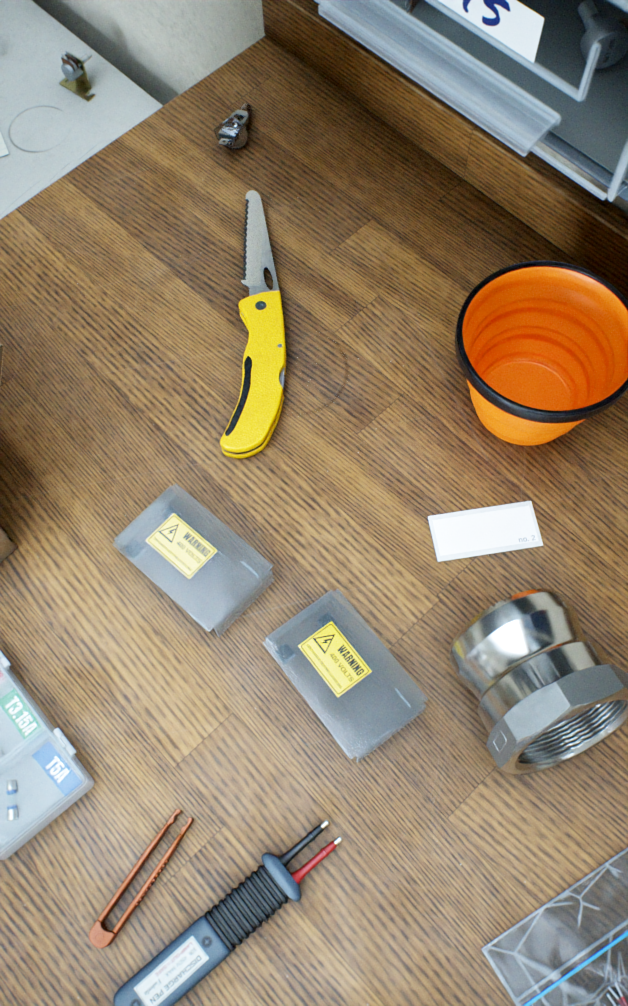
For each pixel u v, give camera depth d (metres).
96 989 0.430
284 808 0.460
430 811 0.457
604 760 0.465
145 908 0.443
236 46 0.746
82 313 0.582
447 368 0.559
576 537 0.513
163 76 0.879
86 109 0.867
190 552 0.499
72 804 0.463
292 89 0.654
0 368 0.403
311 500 0.527
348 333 0.571
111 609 0.504
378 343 0.568
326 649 0.475
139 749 0.473
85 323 0.579
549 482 0.527
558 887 0.442
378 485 0.529
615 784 0.460
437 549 0.512
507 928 0.436
